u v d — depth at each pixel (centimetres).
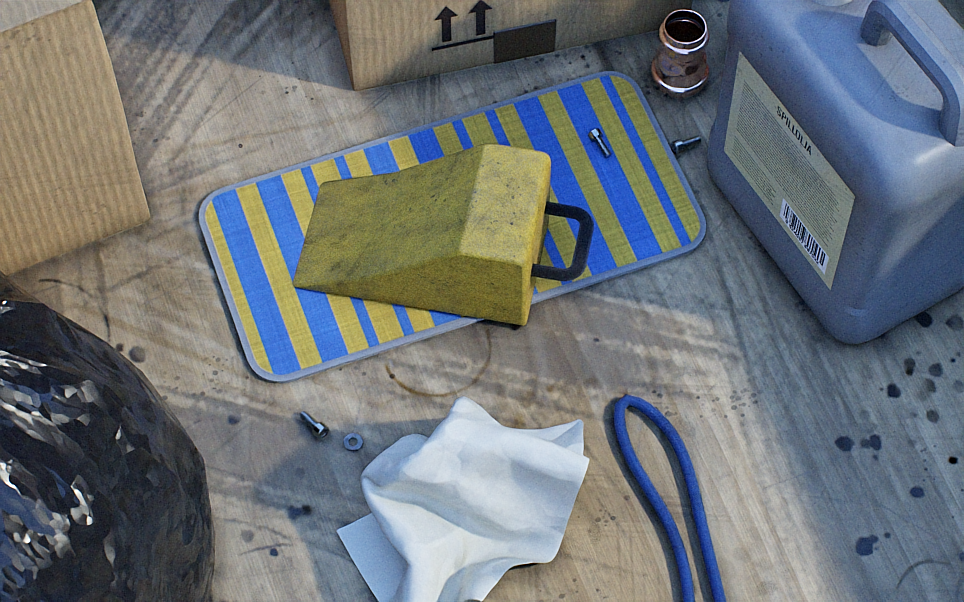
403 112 154.4
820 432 141.3
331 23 158.5
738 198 147.5
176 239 149.0
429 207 142.7
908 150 126.8
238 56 157.0
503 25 152.8
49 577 111.9
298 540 137.4
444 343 144.7
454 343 144.7
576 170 151.4
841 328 142.4
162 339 144.9
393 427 141.5
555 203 144.1
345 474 139.8
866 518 138.0
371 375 143.5
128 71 156.4
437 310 145.1
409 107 154.6
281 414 142.0
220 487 139.3
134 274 147.5
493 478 132.6
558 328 145.3
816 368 143.7
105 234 148.6
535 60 156.7
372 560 136.5
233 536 137.5
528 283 140.9
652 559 136.7
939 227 134.8
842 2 132.4
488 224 139.0
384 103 154.8
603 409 142.2
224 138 153.3
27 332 117.3
